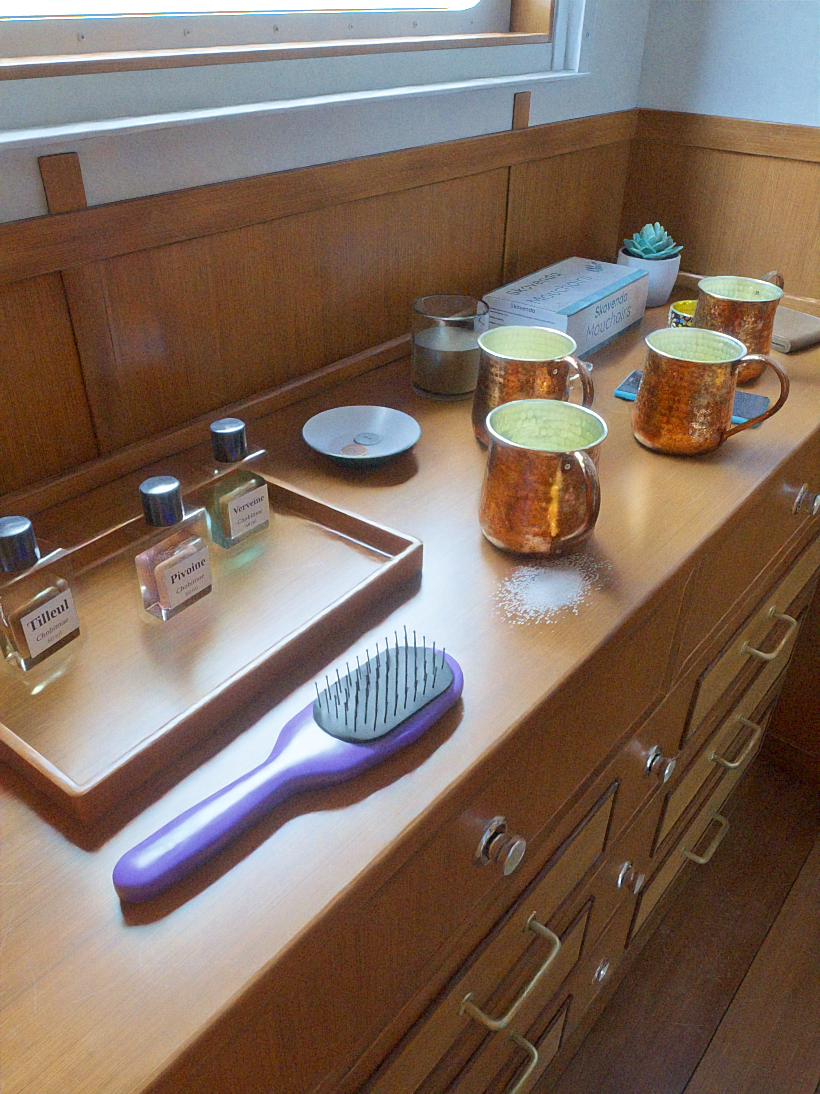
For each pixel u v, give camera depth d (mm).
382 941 492
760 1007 1205
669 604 701
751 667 1118
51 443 714
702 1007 1204
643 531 688
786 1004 1209
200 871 421
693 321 946
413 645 567
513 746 512
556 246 1221
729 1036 1171
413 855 477
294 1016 438
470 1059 738
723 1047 1158
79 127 604
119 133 614
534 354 818
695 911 1331
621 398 908
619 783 771
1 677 528
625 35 1159
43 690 519
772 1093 1109
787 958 1267
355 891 417
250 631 569
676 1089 1113
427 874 507
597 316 986
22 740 459
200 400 821
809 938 1294
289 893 412
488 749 492
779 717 1538
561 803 670
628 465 782
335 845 435
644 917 1172
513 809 585
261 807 438
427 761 483
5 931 392
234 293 805
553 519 624
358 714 482
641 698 741
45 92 607
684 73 1187
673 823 1074
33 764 445
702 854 1419
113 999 367
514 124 1035
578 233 1255
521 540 635
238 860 427
